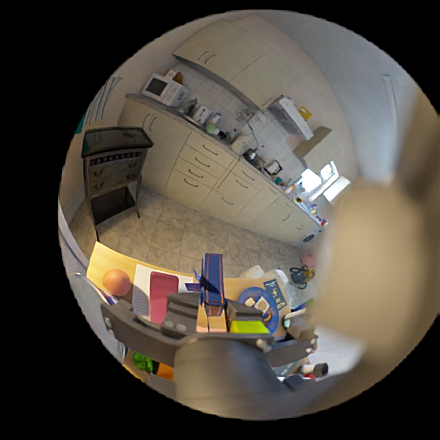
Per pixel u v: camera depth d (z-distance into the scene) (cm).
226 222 176.9
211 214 159.3
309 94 109.6
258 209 168.9
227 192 135.2
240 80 69.5
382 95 37.5
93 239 25.7
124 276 11.1
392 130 65.3
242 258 151.0
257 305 35.6
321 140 140.2
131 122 42.3
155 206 98.5
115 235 47.8
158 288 17.9
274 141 158.2
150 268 20.3
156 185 103.1
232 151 101.9
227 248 144.2
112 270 9.2
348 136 170.4
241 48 37.8
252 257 166.3
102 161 18.2
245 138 105.3
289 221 211.3
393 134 68.4
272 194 156.4
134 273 15.8
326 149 152.3
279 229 220.4
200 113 84.3
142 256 62.2
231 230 173.3
